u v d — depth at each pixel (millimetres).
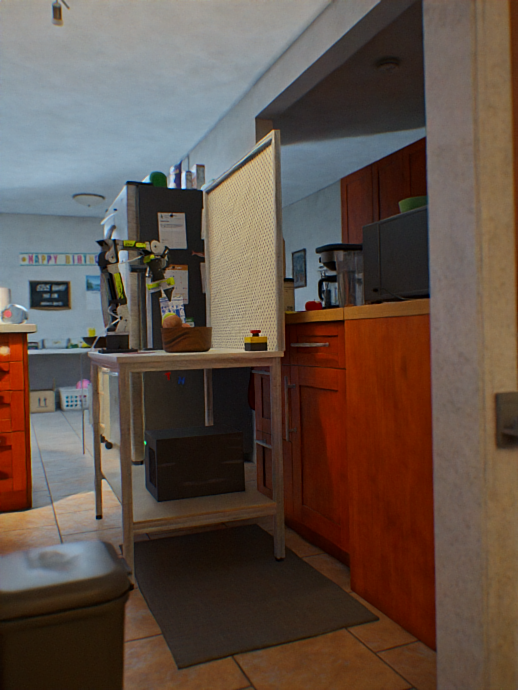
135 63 3384
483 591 999
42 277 7366
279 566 2112
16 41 3097
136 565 2153
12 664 921
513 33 1025
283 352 2150
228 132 4174
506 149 996
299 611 1763
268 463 2561
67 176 5681
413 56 3380
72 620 953
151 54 3282
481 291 991
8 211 7132
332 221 6268
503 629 998
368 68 3521
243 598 1860
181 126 4416
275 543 2171
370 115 4285
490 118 987
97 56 3288
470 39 990
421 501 1567
